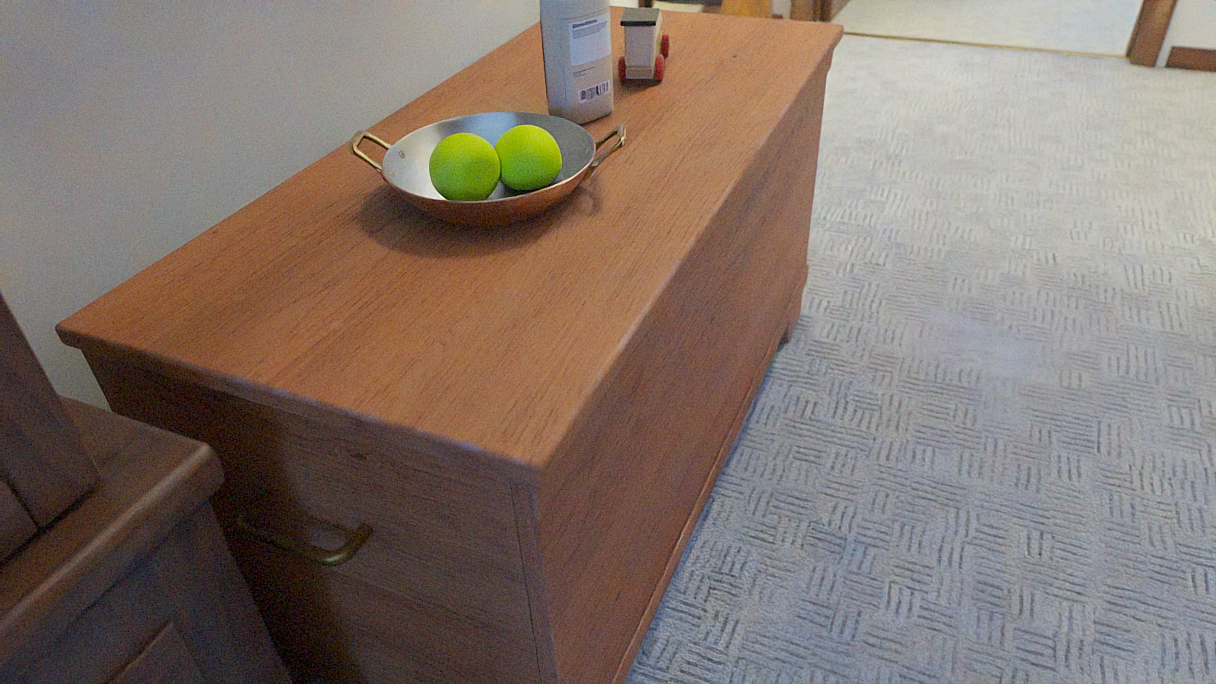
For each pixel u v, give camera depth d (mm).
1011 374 1360
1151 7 2335
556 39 899
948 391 1333
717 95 1015
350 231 782
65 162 715
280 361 627
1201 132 2054
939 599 1029
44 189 704
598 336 637
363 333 652
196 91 819
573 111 942
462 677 763
